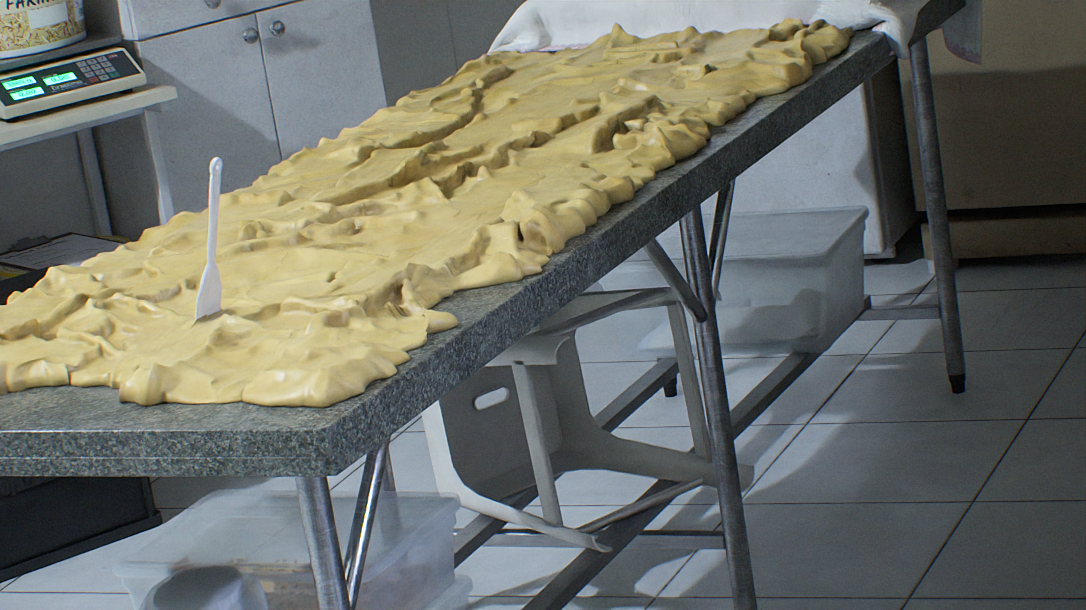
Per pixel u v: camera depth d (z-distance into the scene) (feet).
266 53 20.320
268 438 10.700
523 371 14.807
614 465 16.114
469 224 13.259
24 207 20.457
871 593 15.520
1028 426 17.834
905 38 16.790
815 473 17.590
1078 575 15.306
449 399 15.936
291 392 10.929
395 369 11.163
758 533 16.710
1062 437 17.531
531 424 14.890
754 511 17.089
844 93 15.985
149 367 11.460
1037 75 20.780
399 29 22.179
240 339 11.719
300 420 10.736
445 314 11.698
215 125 20.143
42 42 19.284
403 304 11.841
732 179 14.384
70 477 18.153
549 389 16.380
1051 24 20.627
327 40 20.609
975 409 18.322
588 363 20.702
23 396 11.673
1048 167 20.953
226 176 20.246
